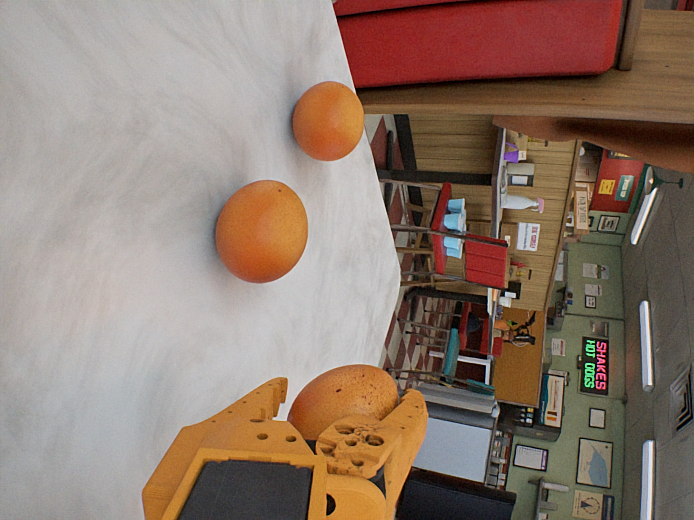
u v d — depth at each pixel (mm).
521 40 690
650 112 656
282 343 285
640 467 4776
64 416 140
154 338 179
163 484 107
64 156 133
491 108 753
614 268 7353
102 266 152
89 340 149
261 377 264
